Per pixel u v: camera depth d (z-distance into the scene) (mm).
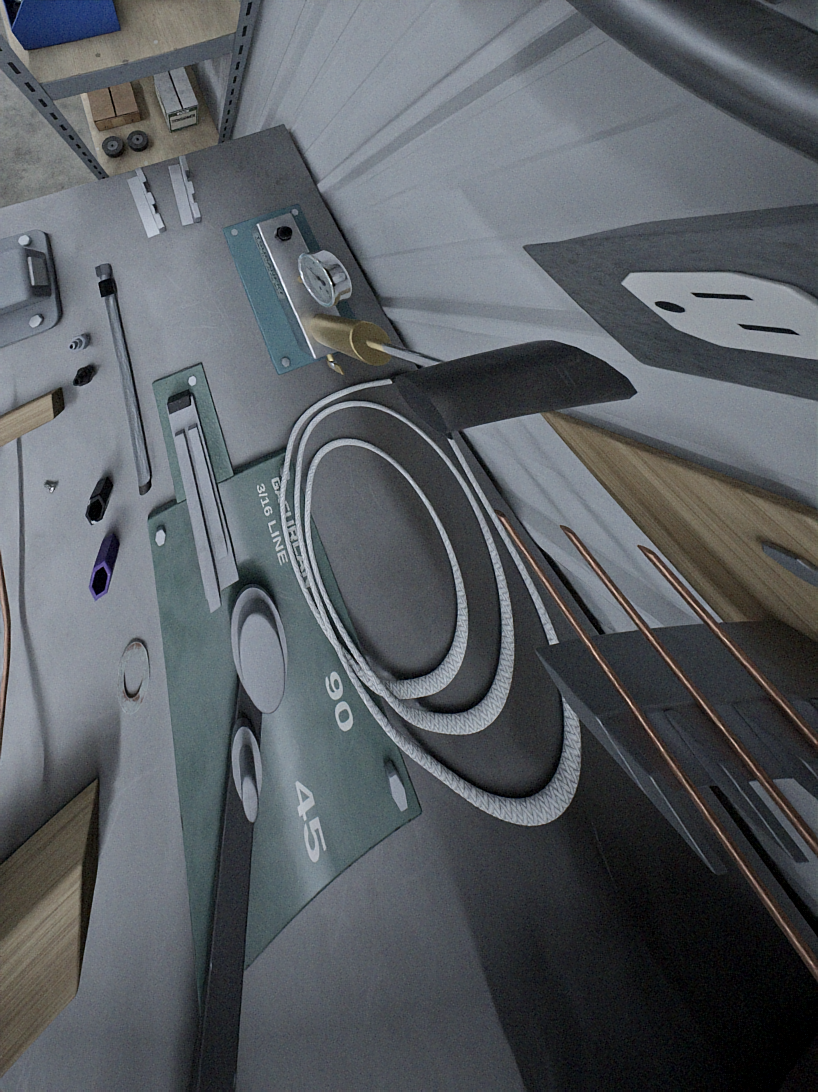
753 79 155
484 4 236
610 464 252
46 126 1582
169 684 313
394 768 305
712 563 238
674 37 163
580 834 314
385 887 304
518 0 222
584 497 305
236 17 526
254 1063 292
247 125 734
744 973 309
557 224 236
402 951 300
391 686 316
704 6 160
